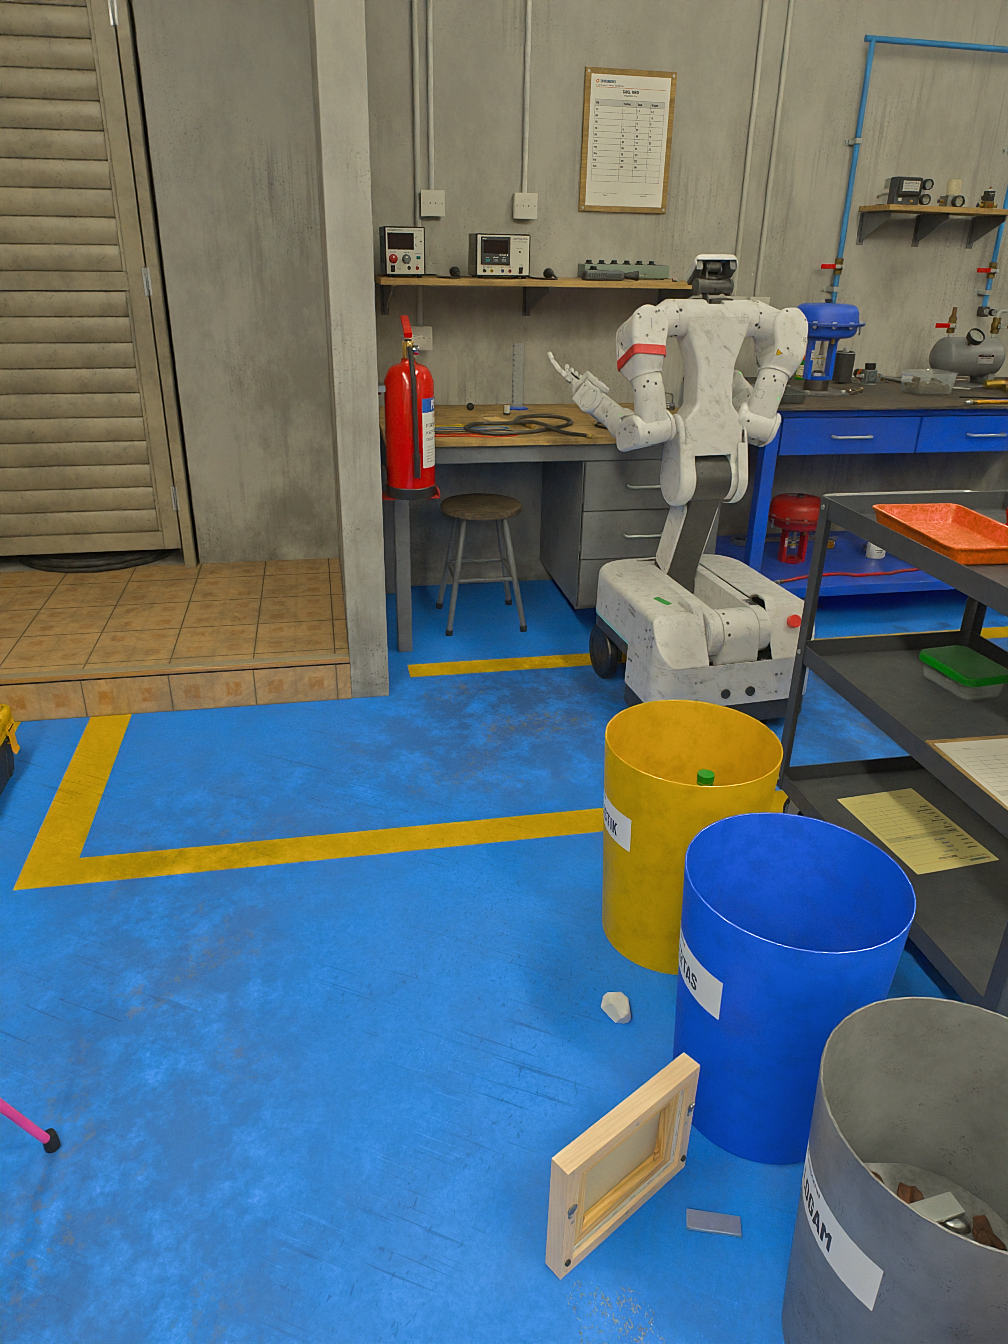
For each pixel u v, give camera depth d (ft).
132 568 11.759
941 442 10.759
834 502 6.283
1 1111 4.296
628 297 11.656
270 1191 4.568
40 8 9.203
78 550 11.465
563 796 7.926
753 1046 4.422
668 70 10.668
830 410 10.322
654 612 8.551
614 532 10.560
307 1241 4.341
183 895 6.627
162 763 8.287
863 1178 3.120
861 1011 3.761
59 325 10.422
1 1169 4.637
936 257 12.220
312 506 11.969
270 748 8.572
